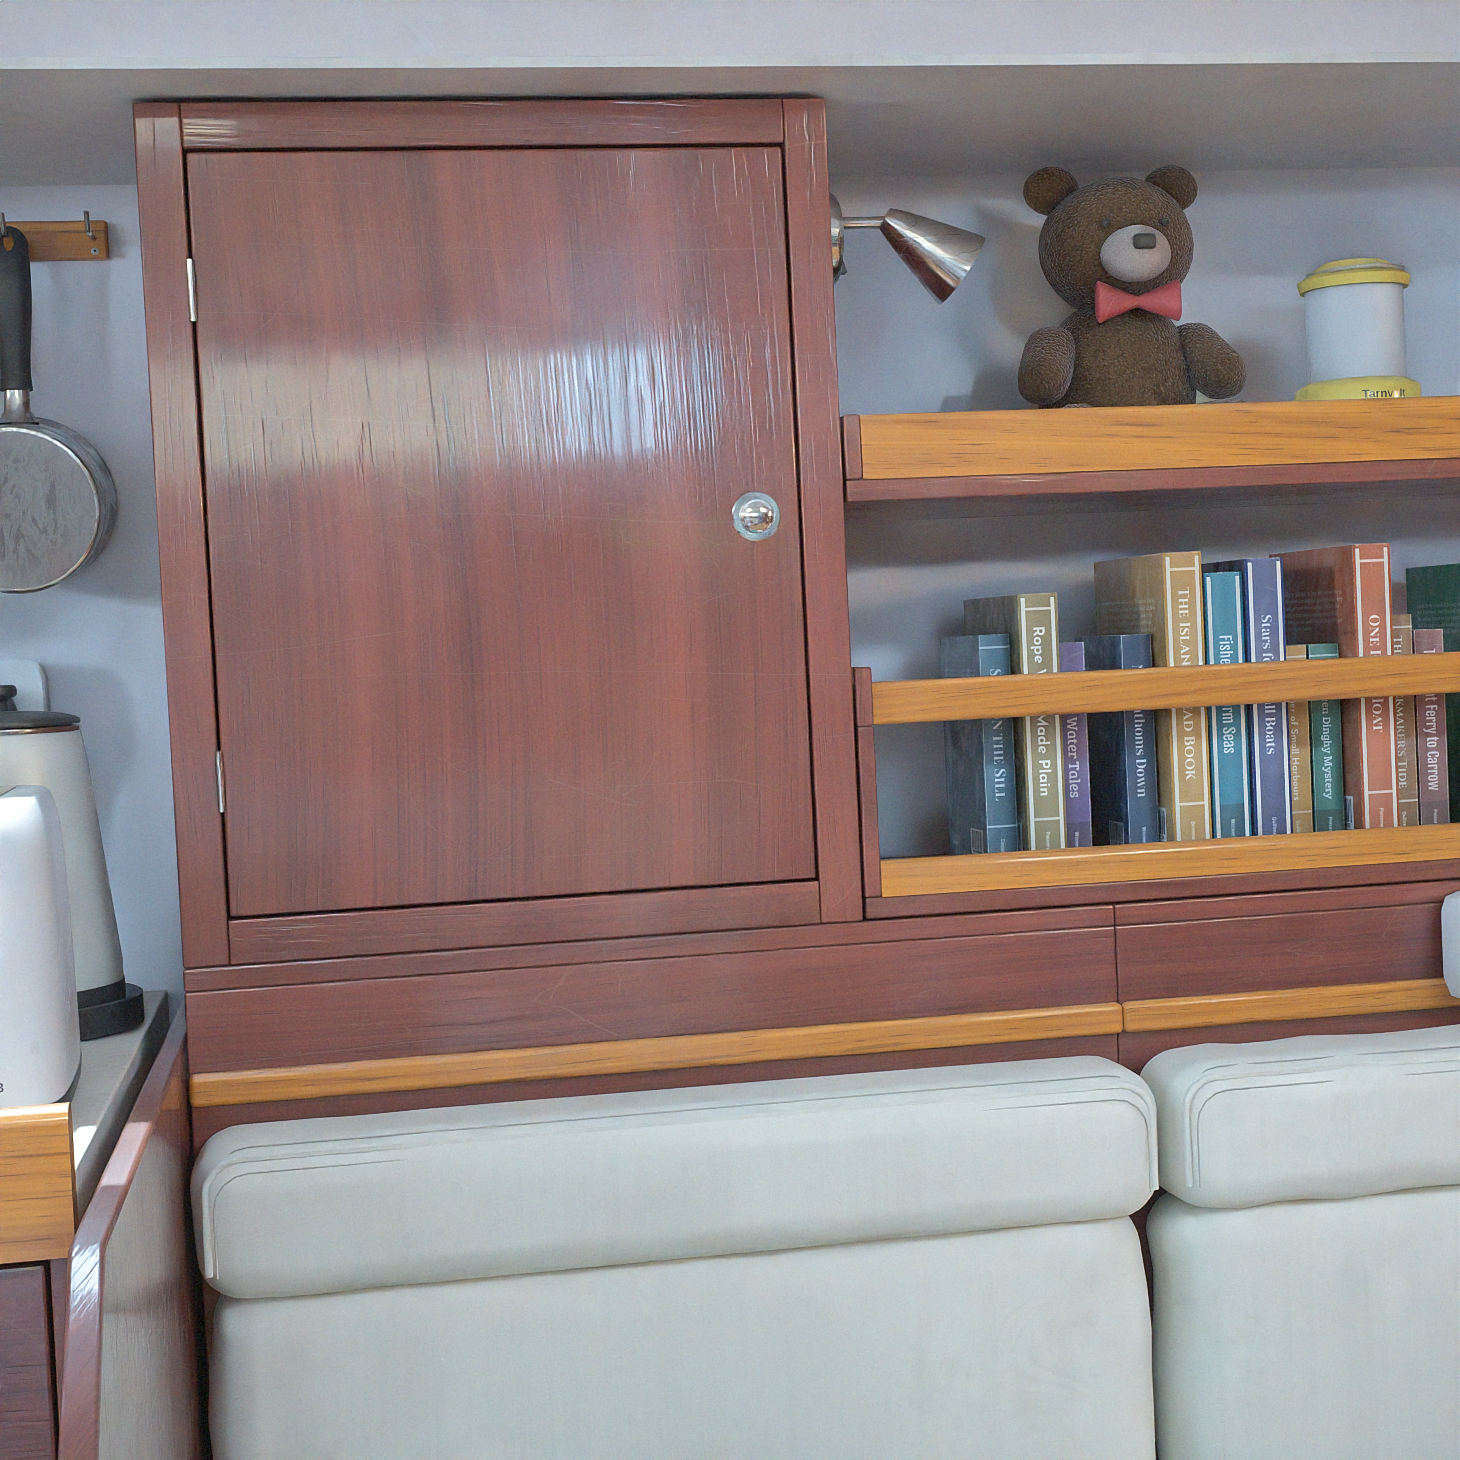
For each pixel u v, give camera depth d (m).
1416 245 1.927
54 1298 1.139
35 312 1.737
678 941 1.549
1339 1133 1.526
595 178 1.527
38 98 1.475
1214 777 1.695
